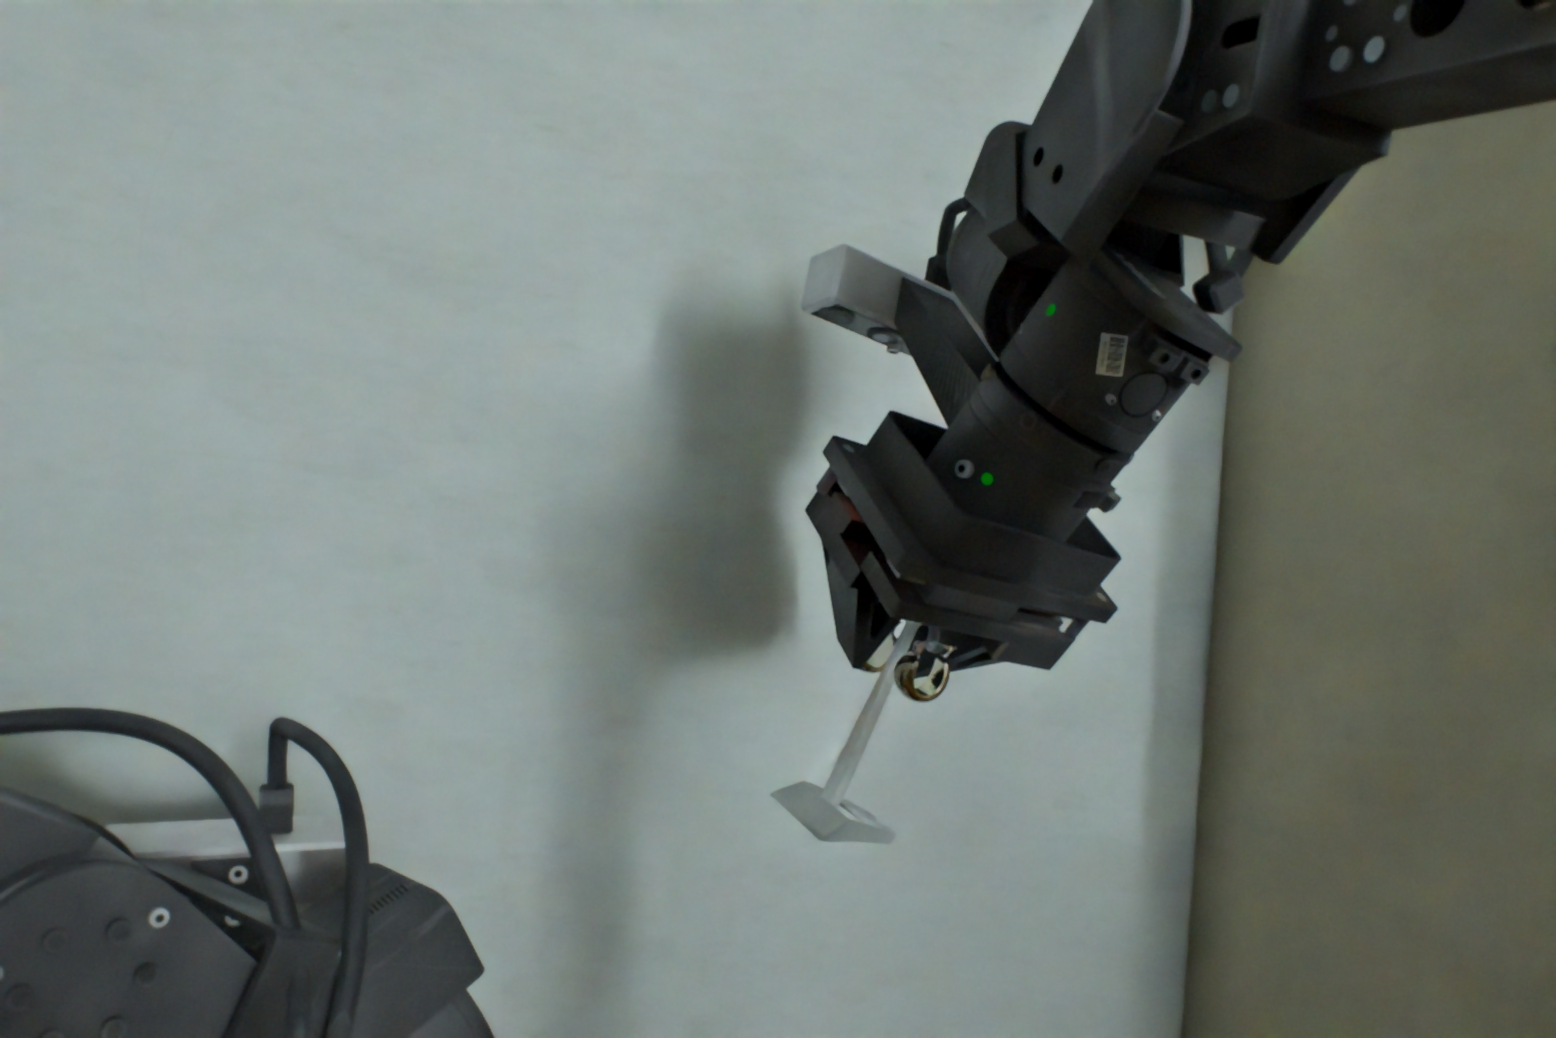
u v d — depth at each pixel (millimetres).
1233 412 776
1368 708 649
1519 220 596
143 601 559
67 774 545
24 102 548
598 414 638
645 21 655
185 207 571
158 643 560
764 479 669
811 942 670
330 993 341
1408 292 656
